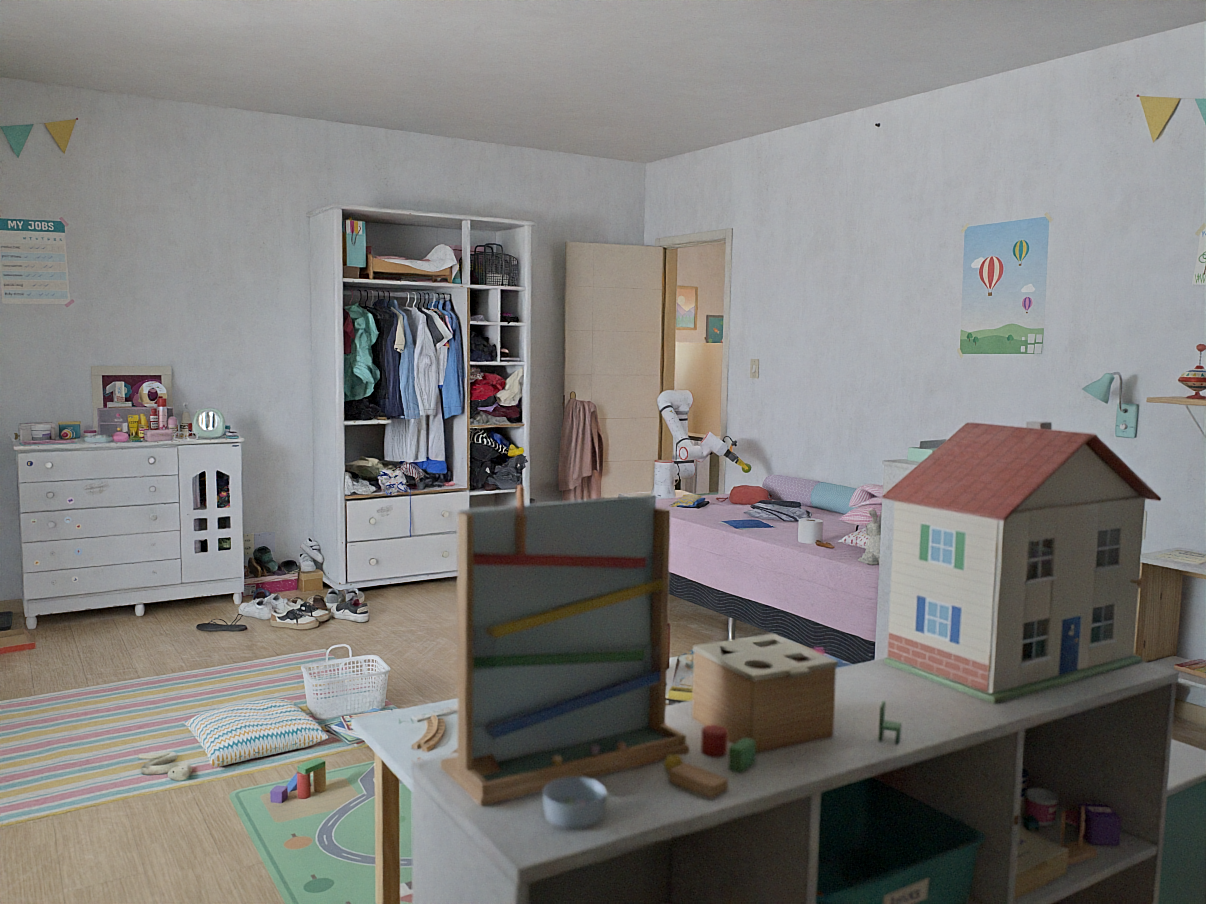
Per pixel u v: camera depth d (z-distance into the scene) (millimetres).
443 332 5712
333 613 5098
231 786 3174
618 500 1541
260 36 4120
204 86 4961
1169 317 3888
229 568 5257
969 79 4593
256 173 5519
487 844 1275
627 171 6802
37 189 4972
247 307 5565
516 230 6054
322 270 5504
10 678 4130
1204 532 3810
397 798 2238
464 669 1399
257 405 5647
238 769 3288
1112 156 4055
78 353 5142
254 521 5703
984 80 4552
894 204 5028
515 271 5964
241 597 5335
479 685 1444
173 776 3182
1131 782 2071
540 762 1472
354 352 5568
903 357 5021
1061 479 1868
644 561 1542
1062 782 2206
